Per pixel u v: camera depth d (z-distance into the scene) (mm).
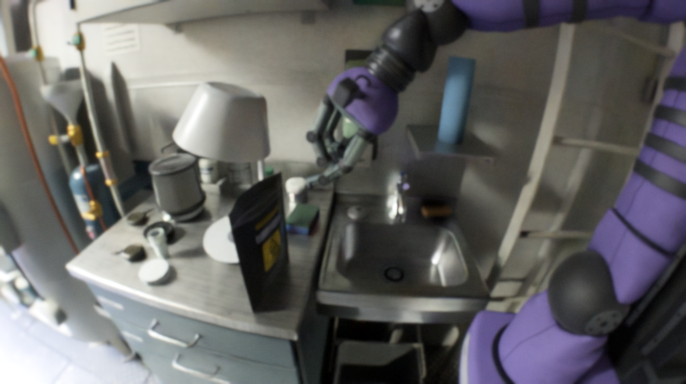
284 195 823
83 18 399
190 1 428
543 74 647
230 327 430
